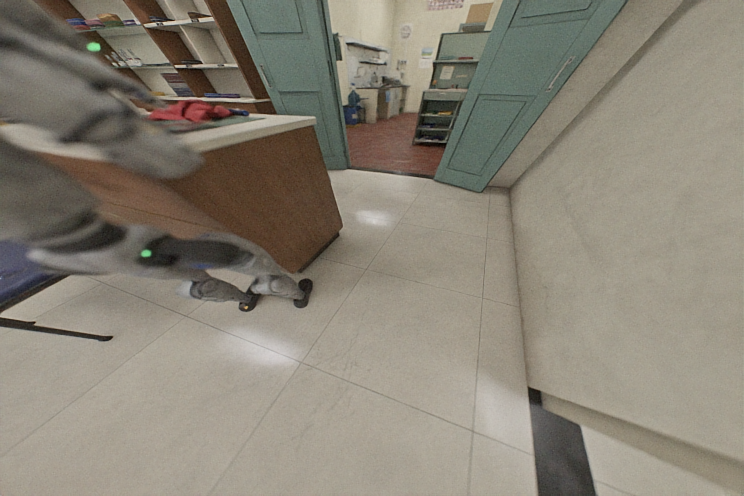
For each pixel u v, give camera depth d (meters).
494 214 1.490
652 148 0.624
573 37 0.867
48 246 0.266
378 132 3.806
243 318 0.841
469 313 0.859
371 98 4.070
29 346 0.753
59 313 0.859
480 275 1.026
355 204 1.610
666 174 0.546
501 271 1.047
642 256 0.508
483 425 0.581
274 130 0.519
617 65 1.000
